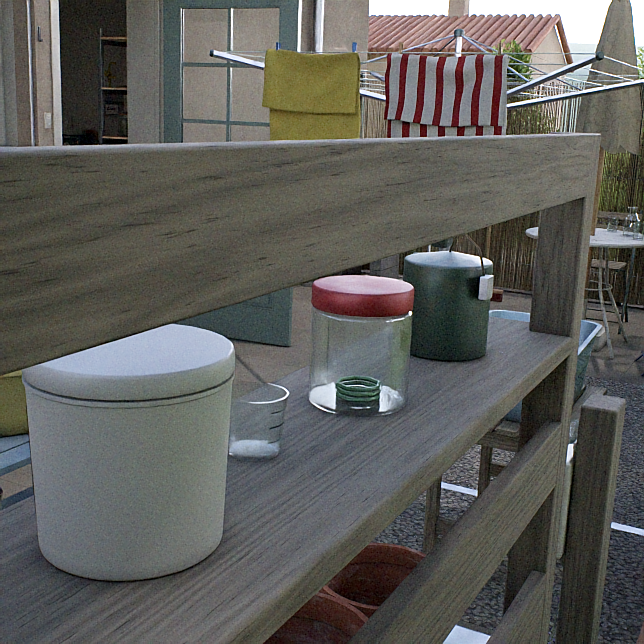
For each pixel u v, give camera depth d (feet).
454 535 2.177
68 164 0.826
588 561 3.626
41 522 1.380
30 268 0.802
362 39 25.688
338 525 1.552
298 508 1.612
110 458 1.283
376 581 3.298
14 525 1.507
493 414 2.236
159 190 0.948
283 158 1.164
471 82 9.983
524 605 2.928
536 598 3.041
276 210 1.167
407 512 10.810
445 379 2.428
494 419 2.251
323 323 20.178
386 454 1.881
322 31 22.928
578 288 2.942
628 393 15.861
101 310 0.894
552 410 3.025
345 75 10.649
